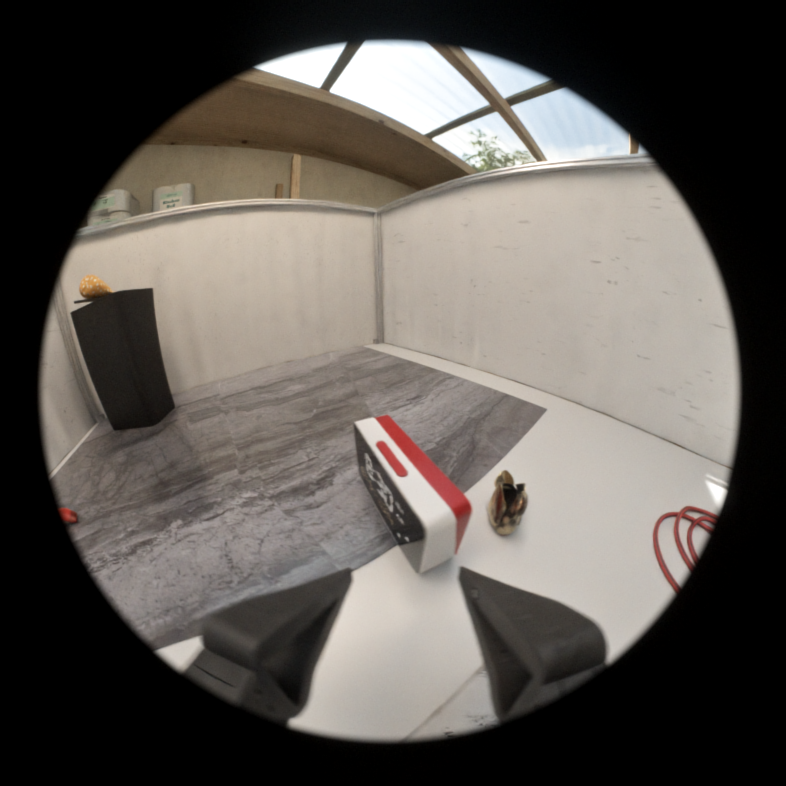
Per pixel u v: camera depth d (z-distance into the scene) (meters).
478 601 0.065
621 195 0.213
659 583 0.083
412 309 0.822
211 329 0.590
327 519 0.226
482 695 0.059
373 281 0.900
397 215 0.724
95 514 0.136
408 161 1.179
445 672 0.084
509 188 0.402
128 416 0.336
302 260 0.703
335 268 0.788
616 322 0.333
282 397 0.513
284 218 0.603
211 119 0.460
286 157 0.909
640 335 0.293
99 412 0.368
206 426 0.388
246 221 0.531
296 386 0.571
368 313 0.941
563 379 0.473
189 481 0.248
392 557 0.188
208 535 0.179
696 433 0.208
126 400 0.322
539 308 0.476
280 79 0.360
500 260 0.513
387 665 0.092
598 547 0.149
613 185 0.214
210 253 0.501
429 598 0.147
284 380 0.613
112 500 0.168
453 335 0.713
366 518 0.230
